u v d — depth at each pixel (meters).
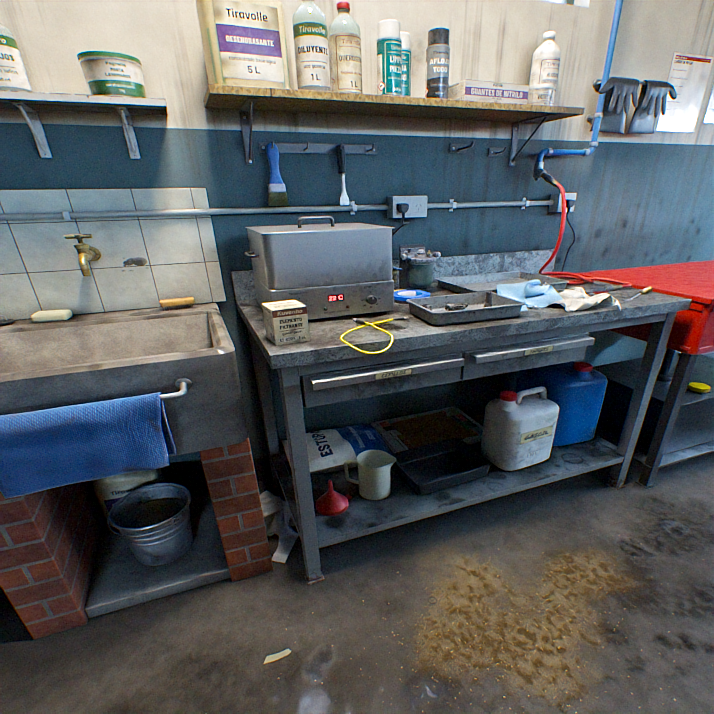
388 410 1.886
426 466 1.602
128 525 1.375
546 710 0.984
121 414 0.885
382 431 1.801
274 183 1.315
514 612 1.216
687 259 2.154
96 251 1.250
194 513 1.563
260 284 1.222
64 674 1.077
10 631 1.187
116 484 1.429
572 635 1.150
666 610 1.214
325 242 1.097
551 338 1.254
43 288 1.247
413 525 1.544
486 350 1.182
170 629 1.185
